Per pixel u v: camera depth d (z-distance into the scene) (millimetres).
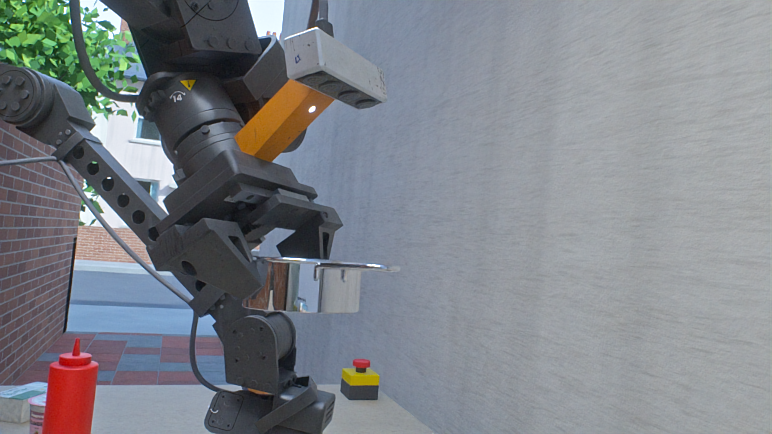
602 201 880
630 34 860
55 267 4834
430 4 1611
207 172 361
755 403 624
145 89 397
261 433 585
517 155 1115
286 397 591
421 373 1420
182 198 366
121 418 998
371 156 1970
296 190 407
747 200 657
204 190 347
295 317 2842
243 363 592
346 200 2204
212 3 389
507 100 1171
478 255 1217
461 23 1411
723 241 680
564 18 1018
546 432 948
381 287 1747
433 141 1496
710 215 700
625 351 806
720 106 702
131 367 4514
